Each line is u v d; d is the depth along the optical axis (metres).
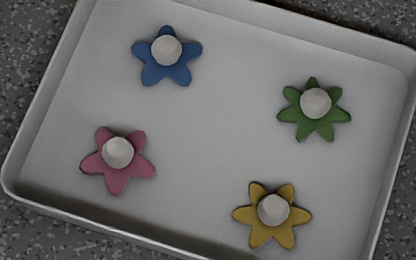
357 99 0.687
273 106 0.683
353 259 0.640
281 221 0.636
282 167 0.666
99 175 0.660
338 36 0.687
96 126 0.674
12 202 0.654
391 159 0.658
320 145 0.673
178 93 0.685
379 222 0.629
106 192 0.655
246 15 0.698
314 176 0.664
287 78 0.692
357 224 0.652
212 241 0.644
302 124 0.673
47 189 0.655
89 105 0.680
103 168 0.656
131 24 0.705
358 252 0.641
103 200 0.653
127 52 0.696
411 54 0.679
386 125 0.680
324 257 0.642
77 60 0.691
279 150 0.670
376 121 0.681
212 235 0.646
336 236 0.648
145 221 0.648
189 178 0.661
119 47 0.697
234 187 0.659
